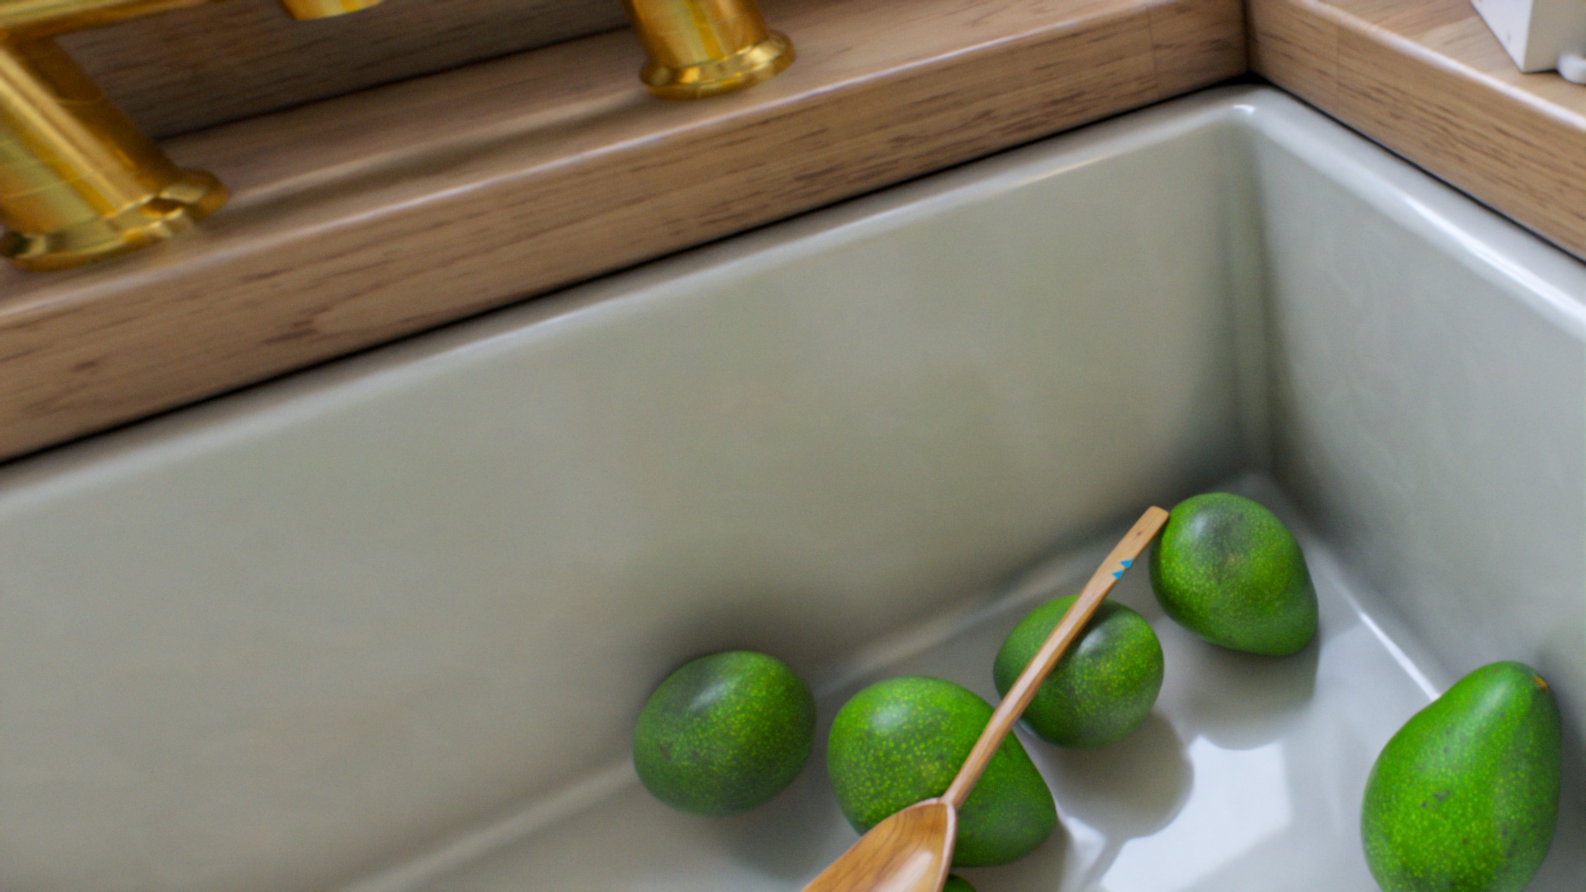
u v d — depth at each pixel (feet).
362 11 1.108
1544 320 0.842
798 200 1.060
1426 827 0.993
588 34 1.227
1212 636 1.266
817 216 1.082
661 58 1.012
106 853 1.064
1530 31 0.827
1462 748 1.002
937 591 1.452
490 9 1.163
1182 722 1.333
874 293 1.109
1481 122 0.884
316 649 1.041
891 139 1.068
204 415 0.901
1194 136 1.194
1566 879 1.120
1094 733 1.159
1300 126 1.132
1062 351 1.294
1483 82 0.863
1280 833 1.200
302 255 0.873
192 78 1.074
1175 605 1.242
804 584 1.318
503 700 1.195
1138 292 1.297
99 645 0.935
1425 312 1.008
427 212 0.899
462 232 0.923
